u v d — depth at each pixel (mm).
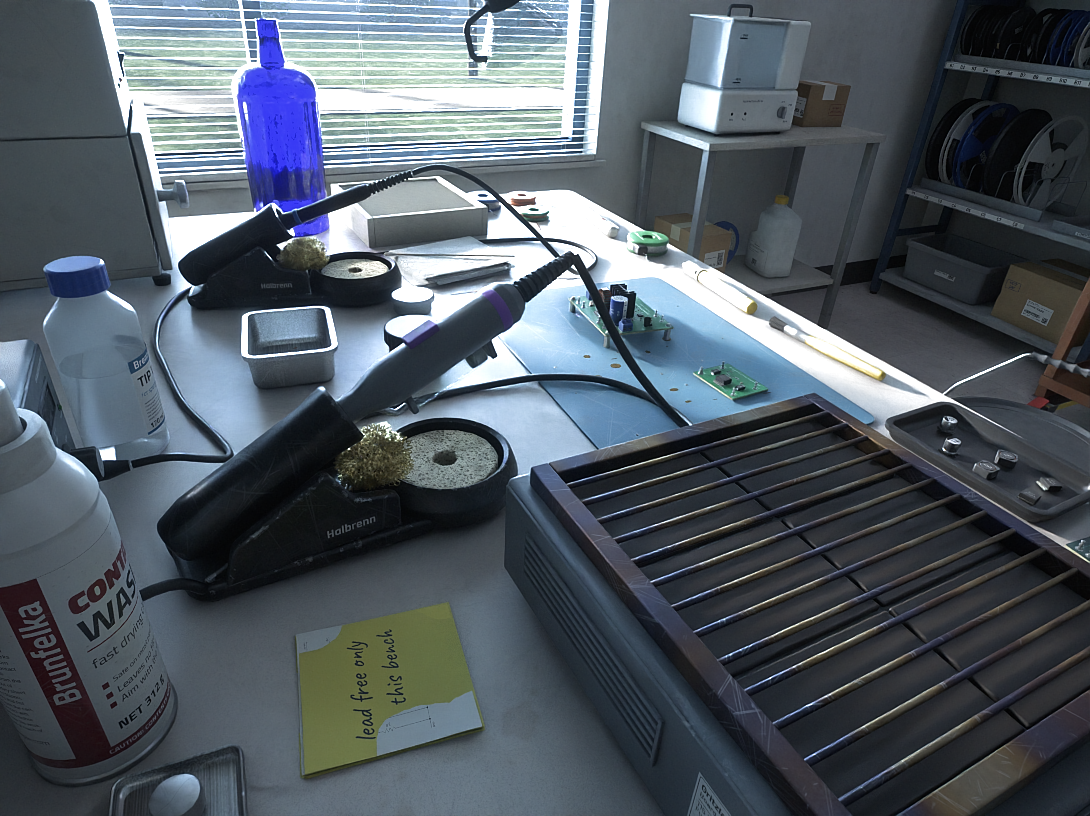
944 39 2726
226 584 359
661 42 2236
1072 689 258
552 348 636
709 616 280
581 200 1081
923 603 291
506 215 993
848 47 2552
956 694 254
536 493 346
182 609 362
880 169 2918
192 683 325
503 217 984
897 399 590
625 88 2259
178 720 309
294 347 607
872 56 2618
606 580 297
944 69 2615
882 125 2805
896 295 3078
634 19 2162
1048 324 2478
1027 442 515
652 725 263
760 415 398
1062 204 2576
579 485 337
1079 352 2371
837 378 617
